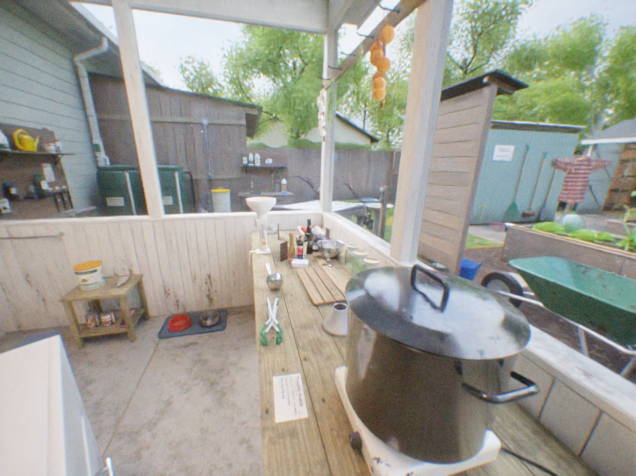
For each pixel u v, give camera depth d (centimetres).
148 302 214.8
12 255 181.5
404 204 106.4
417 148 98.6
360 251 130.5
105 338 191.1
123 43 162.0
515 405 60.8
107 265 198.6
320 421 56.6
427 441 39.4
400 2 97.8
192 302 224.1
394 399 39.9
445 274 54.9
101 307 206.9
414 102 96.4
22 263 184.5
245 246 221.8
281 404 60.2
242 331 201.4
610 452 47.0
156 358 172.4
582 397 50.9
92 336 193.1
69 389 78.0
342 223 185.2
